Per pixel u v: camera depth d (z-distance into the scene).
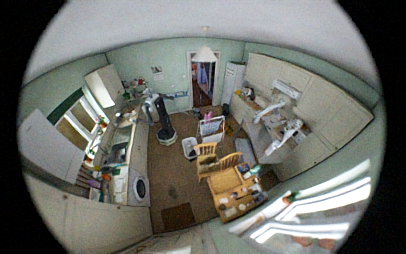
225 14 0.396
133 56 1.895
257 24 0.486
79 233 0.227
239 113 2.955
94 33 0.308
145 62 2.109
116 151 1.558
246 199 1.096
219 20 0.536
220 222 1.082
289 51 1.398
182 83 2.885
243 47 2.516
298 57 1.282
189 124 3.175
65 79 0.668
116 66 1.878
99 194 0.836
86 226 0.316
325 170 0.618
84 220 0.331
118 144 1.540
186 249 0.541
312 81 1.050
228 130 2.940
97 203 0.530
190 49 2.236
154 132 2.919
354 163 0.268
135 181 1.315
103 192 0.917
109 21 0.255
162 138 2.440
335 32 0.132
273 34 0.660
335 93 0.759
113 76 1.600
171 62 2.340
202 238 0.696
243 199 1.100
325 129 0.862
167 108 3.354
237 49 2.531
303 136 1.361
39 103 0.334
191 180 1.954
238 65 2.386
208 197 1.706
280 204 0.737
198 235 0.814
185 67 2.558
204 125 2.021
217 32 1.178
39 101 0.332
